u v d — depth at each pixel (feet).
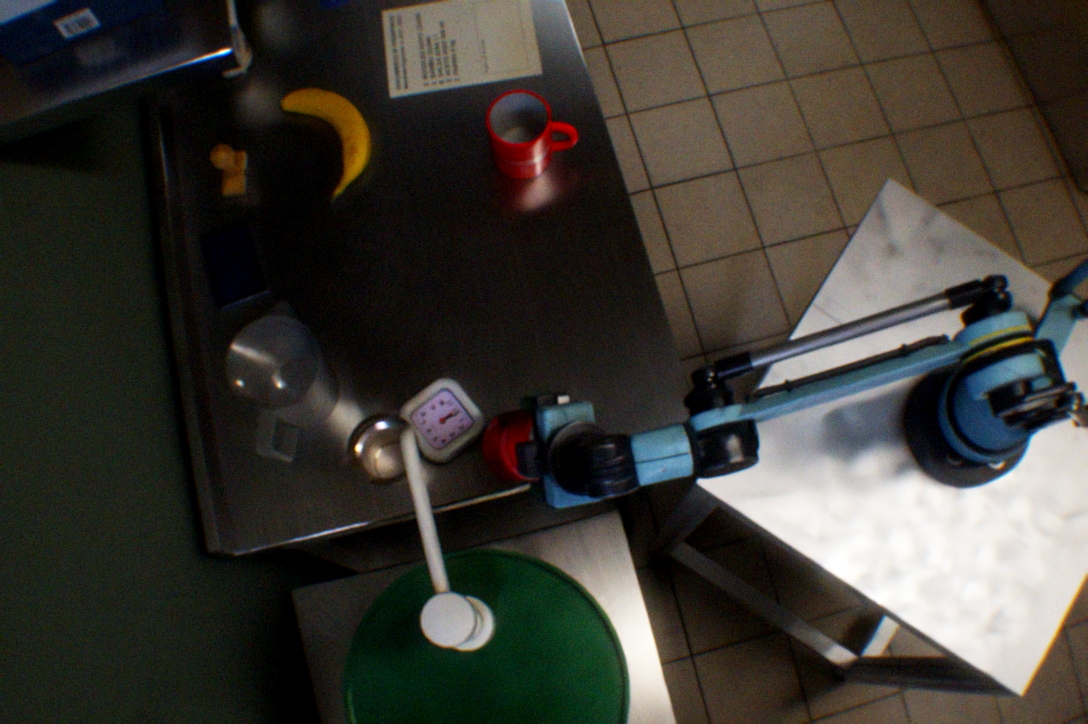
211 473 3.840
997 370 2.526
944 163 7.407
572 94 4.407
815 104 7.577
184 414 3.856
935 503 3.884
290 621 4.791
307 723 4.543
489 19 4.529
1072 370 4.013
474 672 3.272
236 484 3.969
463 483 3.942
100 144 3.698
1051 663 6.327
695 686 6.417
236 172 4.282
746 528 6.698
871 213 4.242
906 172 7.393
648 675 4.582
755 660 6.448
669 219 7.342
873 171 7.402
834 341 2.653
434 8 4.559
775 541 3.995
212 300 4.196
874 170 7.405
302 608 4.721
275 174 4.352
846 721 6.303
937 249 4.187
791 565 6.616
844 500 3.904
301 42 4.544
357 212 4.283
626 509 5.937
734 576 6.166
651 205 7.378
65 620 2.496
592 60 7.744
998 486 3.890
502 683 3.259
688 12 7.848
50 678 2.308
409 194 4.297
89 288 3.293
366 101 4.437
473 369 4.070
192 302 4.156
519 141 4.337
